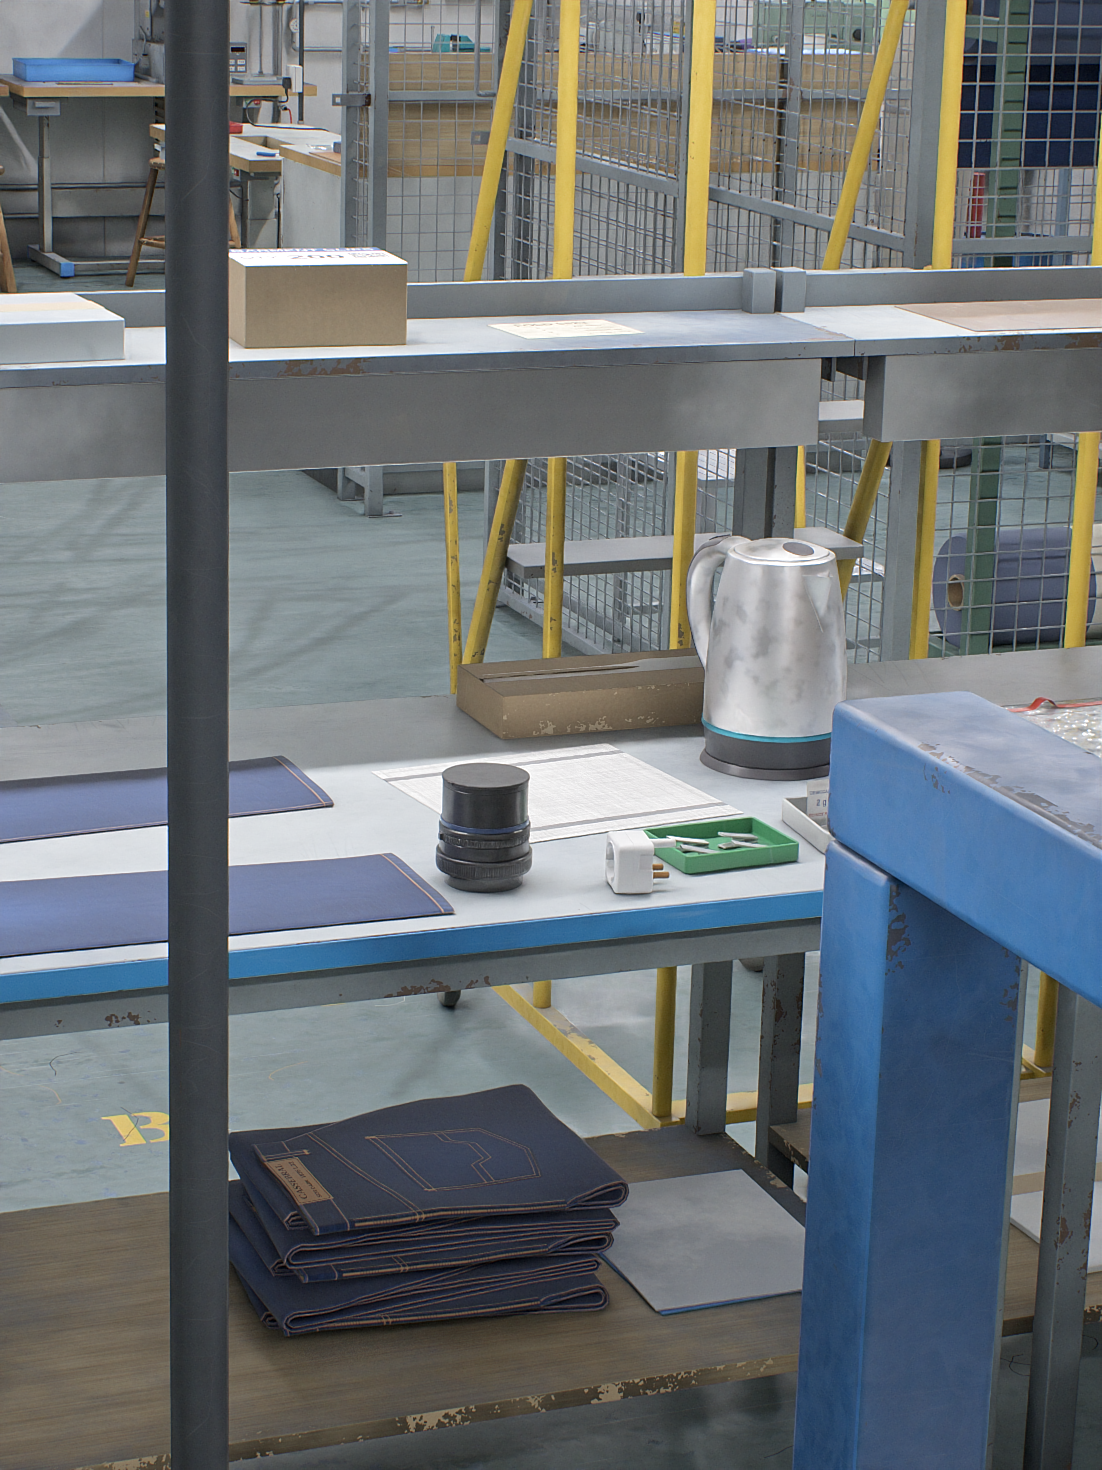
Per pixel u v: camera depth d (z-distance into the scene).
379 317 3.532
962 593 6.351
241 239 13.685
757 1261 3.727
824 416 4.719
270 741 3.666
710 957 3.228
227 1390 1.302
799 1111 4.183
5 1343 3.487
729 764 3.589
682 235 6.590
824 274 3.915
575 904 3.143
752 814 3.446
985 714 1.776
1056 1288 3.487
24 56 13.395
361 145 8.762
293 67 11.384
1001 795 1.634
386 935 3.047
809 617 3.536
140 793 3.440
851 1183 1.820
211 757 1.221
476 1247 3.540
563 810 3.437
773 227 9.278
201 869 1.232
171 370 1.185
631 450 3.618
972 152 5.814
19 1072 4.834
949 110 4.568
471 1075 4.874
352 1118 3.707
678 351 3.607
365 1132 3.670
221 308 1.179
